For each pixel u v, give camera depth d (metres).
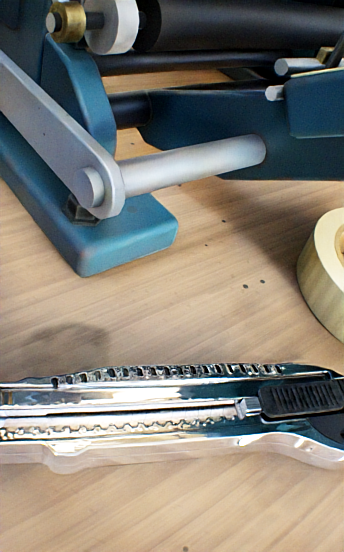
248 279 0.258
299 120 0.170
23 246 0.237
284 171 0.221
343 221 0.275
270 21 0.261
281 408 0.181
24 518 0.147
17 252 0.233
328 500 0.176
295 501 0.173
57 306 0.215
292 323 0.242
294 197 0.331
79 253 0.219
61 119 0.184
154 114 0.279
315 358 0.228
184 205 0.293
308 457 0.182
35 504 0.151
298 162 0.214
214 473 0.175
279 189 0.334
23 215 0.253
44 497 0.154
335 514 0.172
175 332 0.220
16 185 0.252
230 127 0.238
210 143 0.210
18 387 0.165
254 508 0.168
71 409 0.167
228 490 0.171
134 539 0.151
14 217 0.250
